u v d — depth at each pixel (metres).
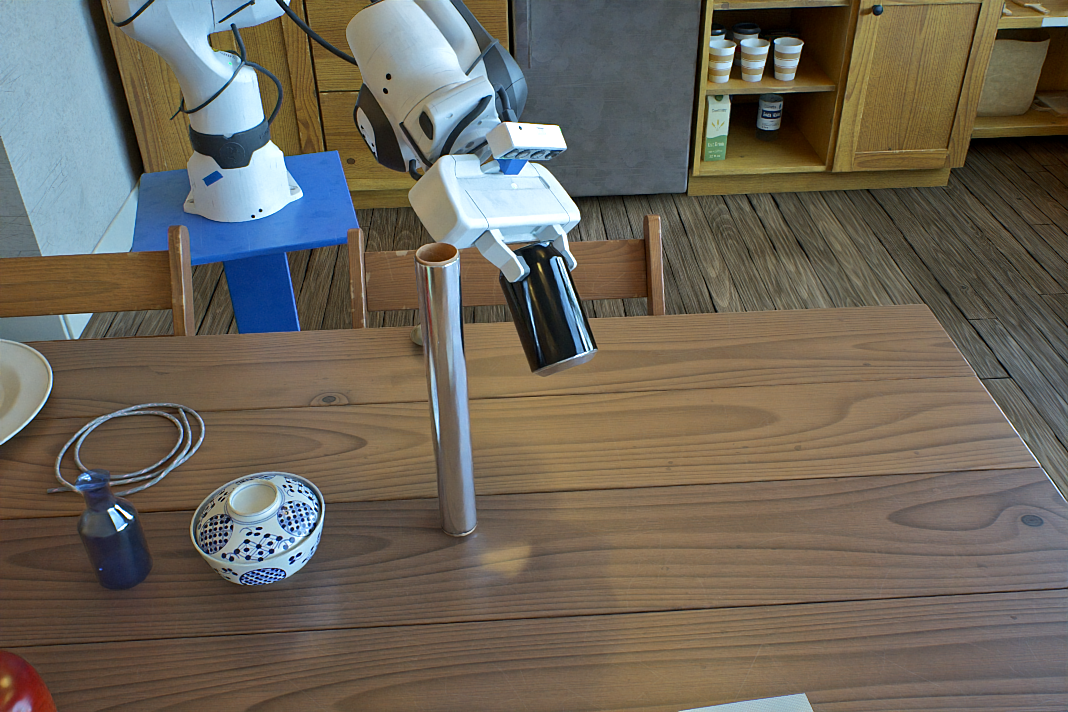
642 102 3.020
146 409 1.136
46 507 1.004
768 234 3.049
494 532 0.966
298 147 3.025
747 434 1.083
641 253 1.419
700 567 0.925
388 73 0.929
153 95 2.908
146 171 3.034
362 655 0.847
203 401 1.147
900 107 3.064
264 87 2.913
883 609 0.880
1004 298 2.724
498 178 0.927
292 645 0.857
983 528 0.961
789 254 2.944
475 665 0.837
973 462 1.039
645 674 0.827
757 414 1.111
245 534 0.864
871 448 1.060
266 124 1.533
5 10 2.331
